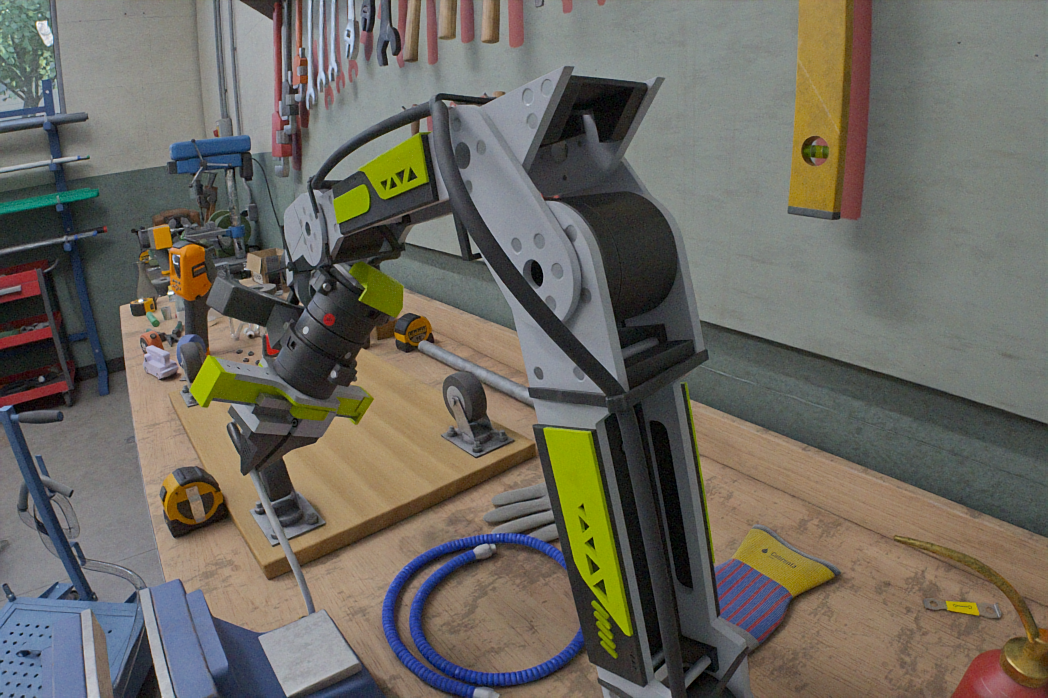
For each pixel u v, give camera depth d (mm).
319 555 603
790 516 652
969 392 490
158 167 3337
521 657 479
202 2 2978
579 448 230
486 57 951
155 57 3118
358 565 596
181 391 970
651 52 692
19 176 2773
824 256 588
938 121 456
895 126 490
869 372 609
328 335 432
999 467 504
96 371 3365
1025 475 483
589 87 214
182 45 3205
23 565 1650
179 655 299
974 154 438
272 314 471
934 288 500
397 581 559
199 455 768
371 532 647
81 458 2392
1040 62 370
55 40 2736
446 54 1041
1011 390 456
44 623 1227
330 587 561
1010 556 478
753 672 445
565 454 237
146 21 3009
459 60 1014
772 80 579
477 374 1053
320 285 421
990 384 472
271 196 2360
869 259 548
